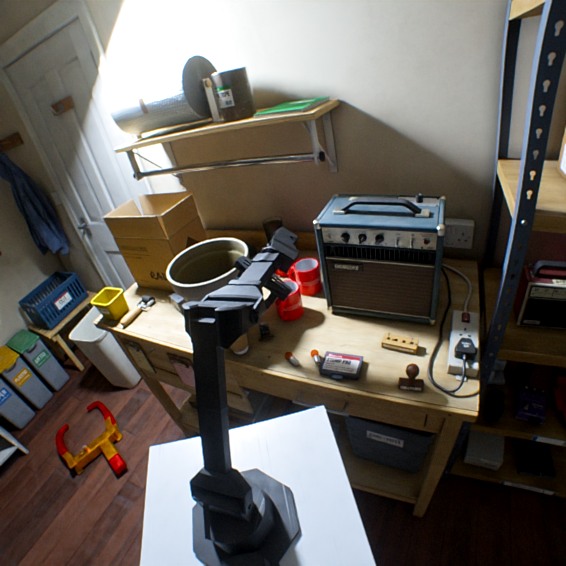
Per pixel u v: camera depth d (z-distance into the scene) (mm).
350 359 803
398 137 929
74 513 1410
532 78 432
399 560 1061
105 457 1670
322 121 996
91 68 1194
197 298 872
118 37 1059
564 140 637
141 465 1606
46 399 2077
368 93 885
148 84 910
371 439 1103
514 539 1016
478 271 1075
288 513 547
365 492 1316
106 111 1311
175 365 1138
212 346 441
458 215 993
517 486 1094
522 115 736
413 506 1216
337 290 922
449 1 653
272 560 482
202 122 1075
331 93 928
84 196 1770
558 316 730
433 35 715
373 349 835
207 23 919
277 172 1180
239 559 457
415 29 724
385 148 968
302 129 1040
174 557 512
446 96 798
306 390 881
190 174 1348
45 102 1431
